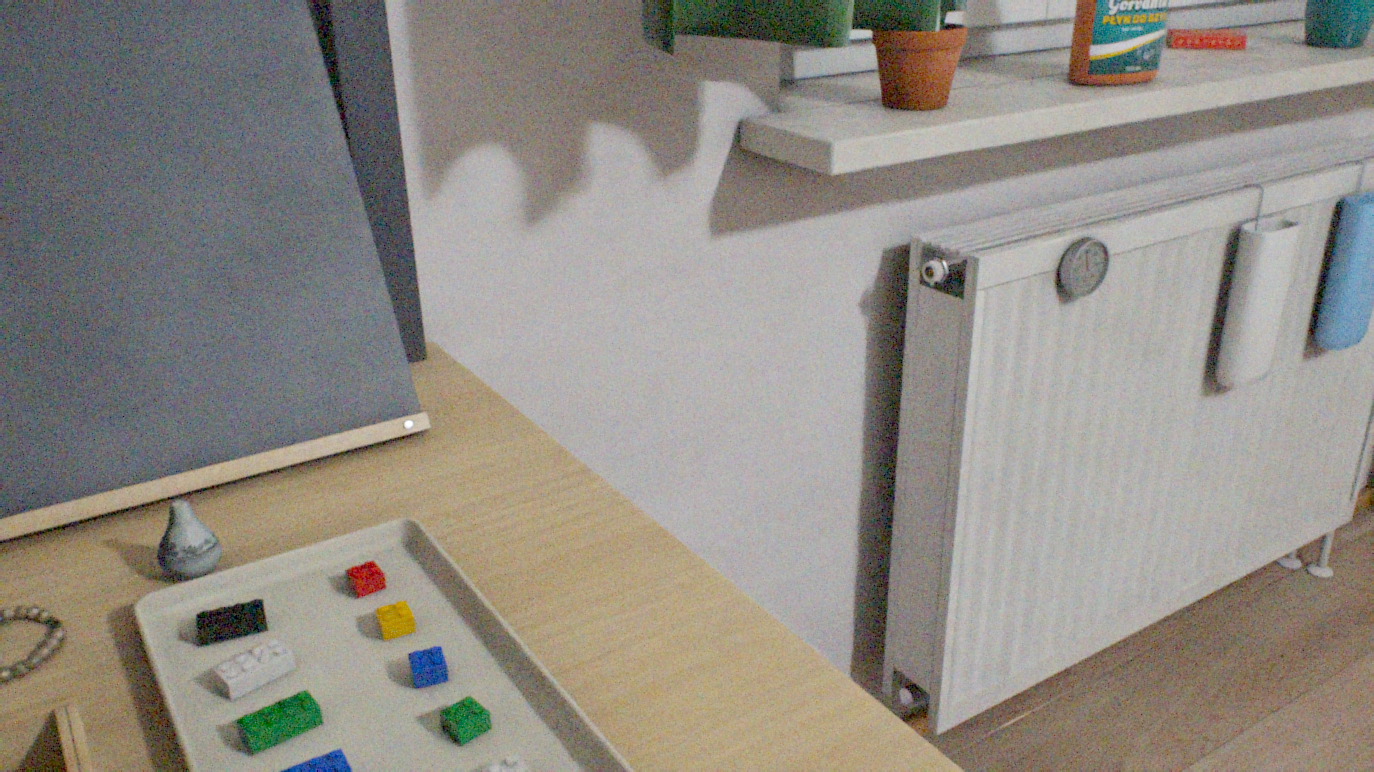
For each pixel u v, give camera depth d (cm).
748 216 113.4
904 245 126.6
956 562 128.7
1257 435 157.0
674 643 56.9
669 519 121.0
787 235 116.9
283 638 57.2
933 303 121.1
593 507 69.3
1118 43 120.7
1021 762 153.7
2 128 68.7
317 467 74.5
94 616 59.6
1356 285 149.7
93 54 71.7
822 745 50.0
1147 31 121.5
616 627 58.1
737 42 105.9
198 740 50.4
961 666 137.1
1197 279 136.5
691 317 113.7
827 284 122.2
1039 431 129.1
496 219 98.6
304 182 76.9
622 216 105.4
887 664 143.4
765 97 109.7
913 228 126.4
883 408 133.6
